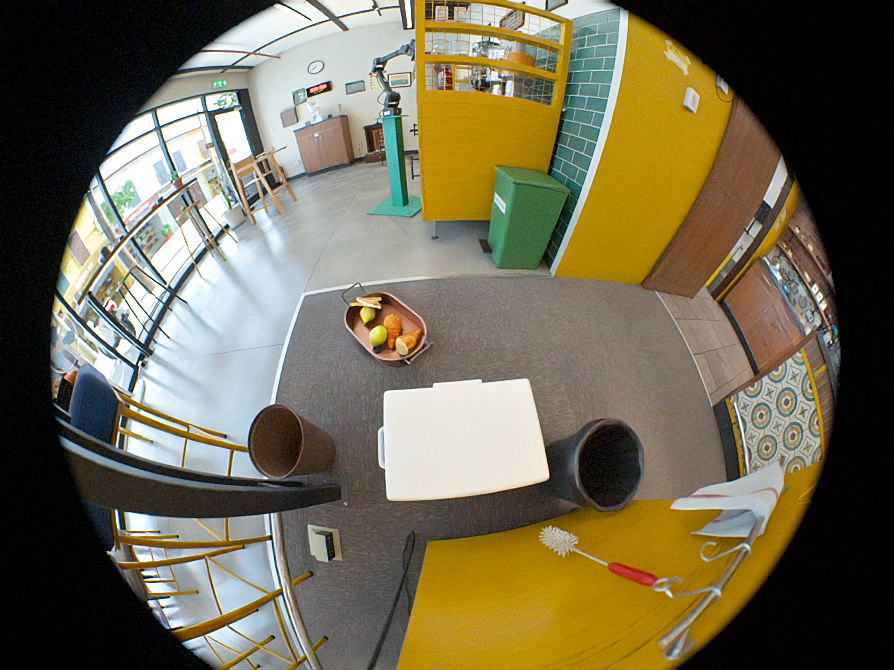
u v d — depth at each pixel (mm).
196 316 1011
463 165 826
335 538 502
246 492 226
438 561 312
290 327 922
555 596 135
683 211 570
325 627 276
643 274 1059
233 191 1726
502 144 717
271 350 858
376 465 646
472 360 843
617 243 871
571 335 909
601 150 463
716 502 75
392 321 843
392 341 845
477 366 830
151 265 764
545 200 740
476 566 275
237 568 327
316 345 872
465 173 867
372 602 383
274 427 544
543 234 908
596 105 332
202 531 361
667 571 73
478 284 1052
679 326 985
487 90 795
